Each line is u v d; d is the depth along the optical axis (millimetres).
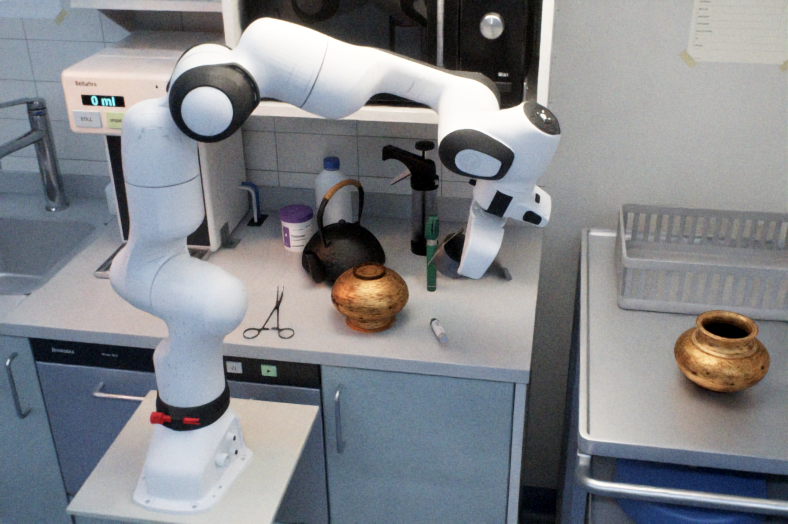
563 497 1915
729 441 1387
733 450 1350
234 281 1378
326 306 1825
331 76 1265
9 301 1859
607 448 1378
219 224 2040
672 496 1301
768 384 1518
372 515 1884
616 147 2032
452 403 1713
